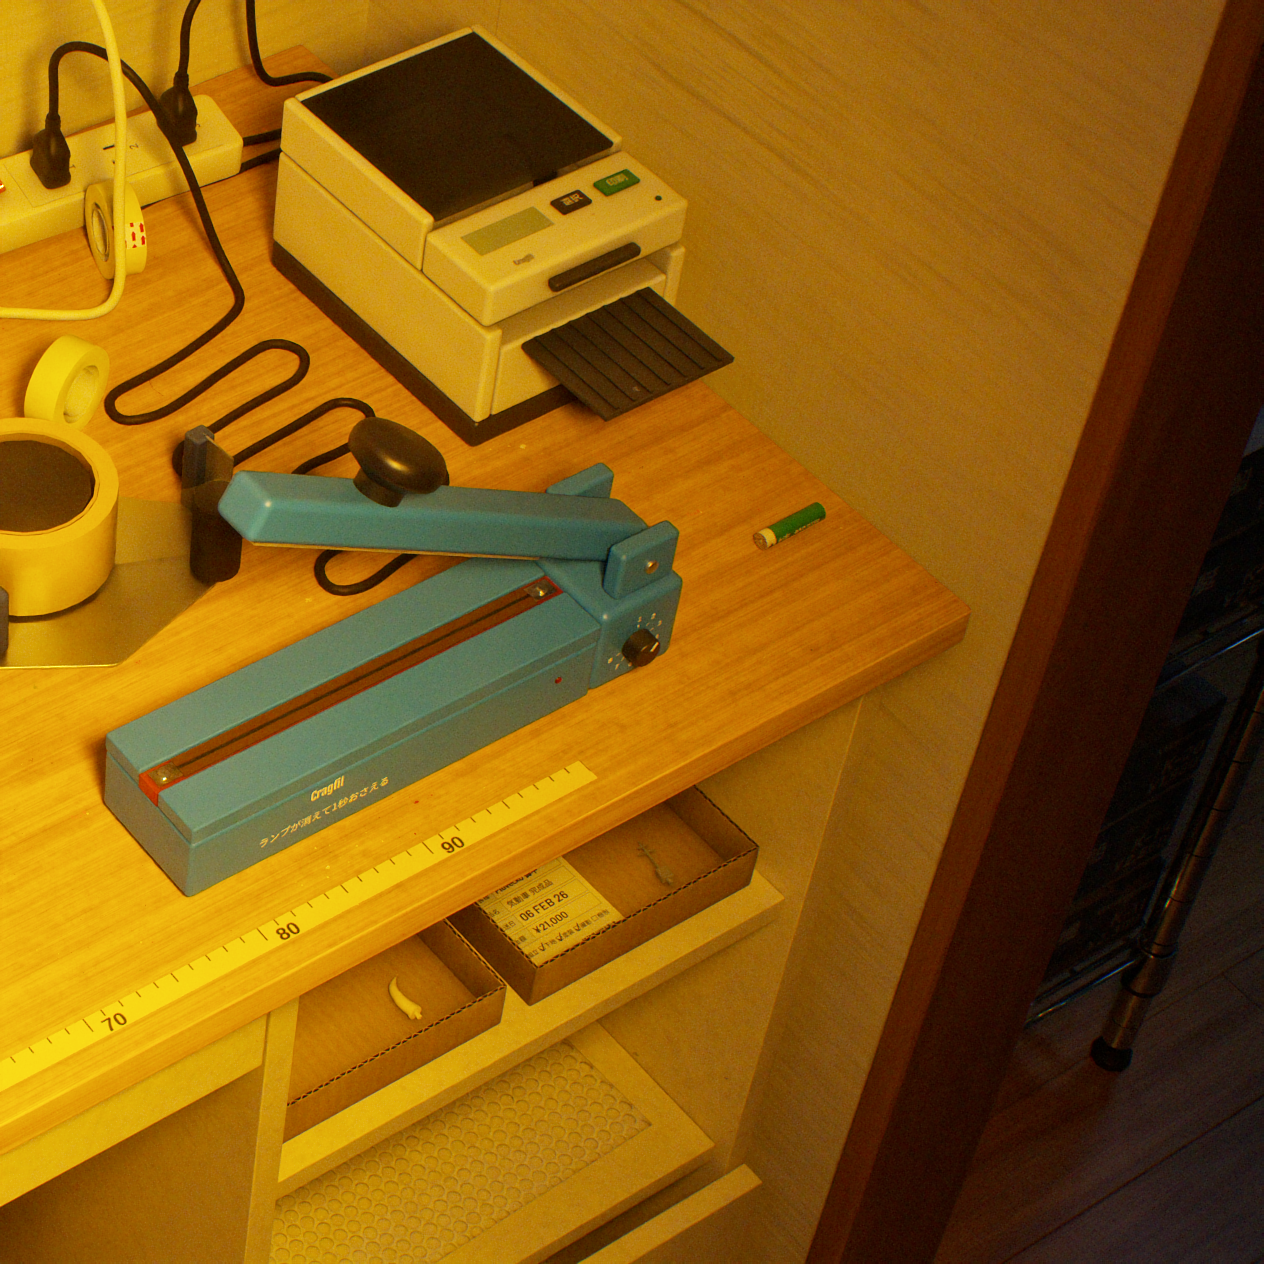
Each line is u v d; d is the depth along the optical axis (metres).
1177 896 2.343
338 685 1.561
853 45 1.671
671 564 1.604
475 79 1.795
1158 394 1.595
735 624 1.670
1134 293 1.557
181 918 1.529
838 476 1.823
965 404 1.707
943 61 1.619
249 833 1.524
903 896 1.928
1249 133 1.479
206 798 1.508
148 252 1.876
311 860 1.555
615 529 1.587
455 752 1.587
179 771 1.521
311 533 1.438
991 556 1.737
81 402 1.760
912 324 1.718
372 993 1.836
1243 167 1.497
